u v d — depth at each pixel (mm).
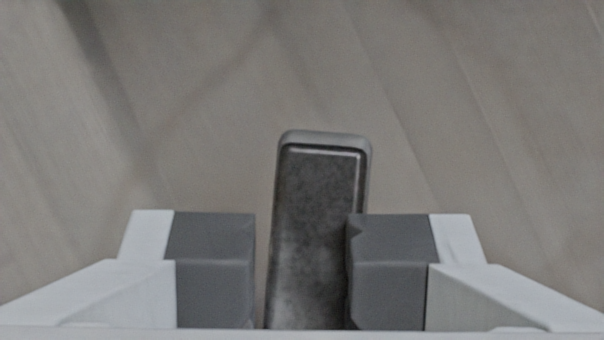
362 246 133
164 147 189
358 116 189
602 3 189
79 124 188
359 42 189
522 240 192
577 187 191
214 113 189
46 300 116
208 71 188
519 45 189
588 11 189
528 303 118
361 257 130
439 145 190
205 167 189
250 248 132
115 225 189
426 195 191
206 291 130
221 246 132
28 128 188
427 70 189
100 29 187
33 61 187
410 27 189
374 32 189
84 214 189
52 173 189
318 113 189
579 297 192
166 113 189
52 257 189
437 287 128
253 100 189
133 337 94
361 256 131
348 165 146
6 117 188
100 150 189
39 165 188
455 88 190
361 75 189
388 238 135
